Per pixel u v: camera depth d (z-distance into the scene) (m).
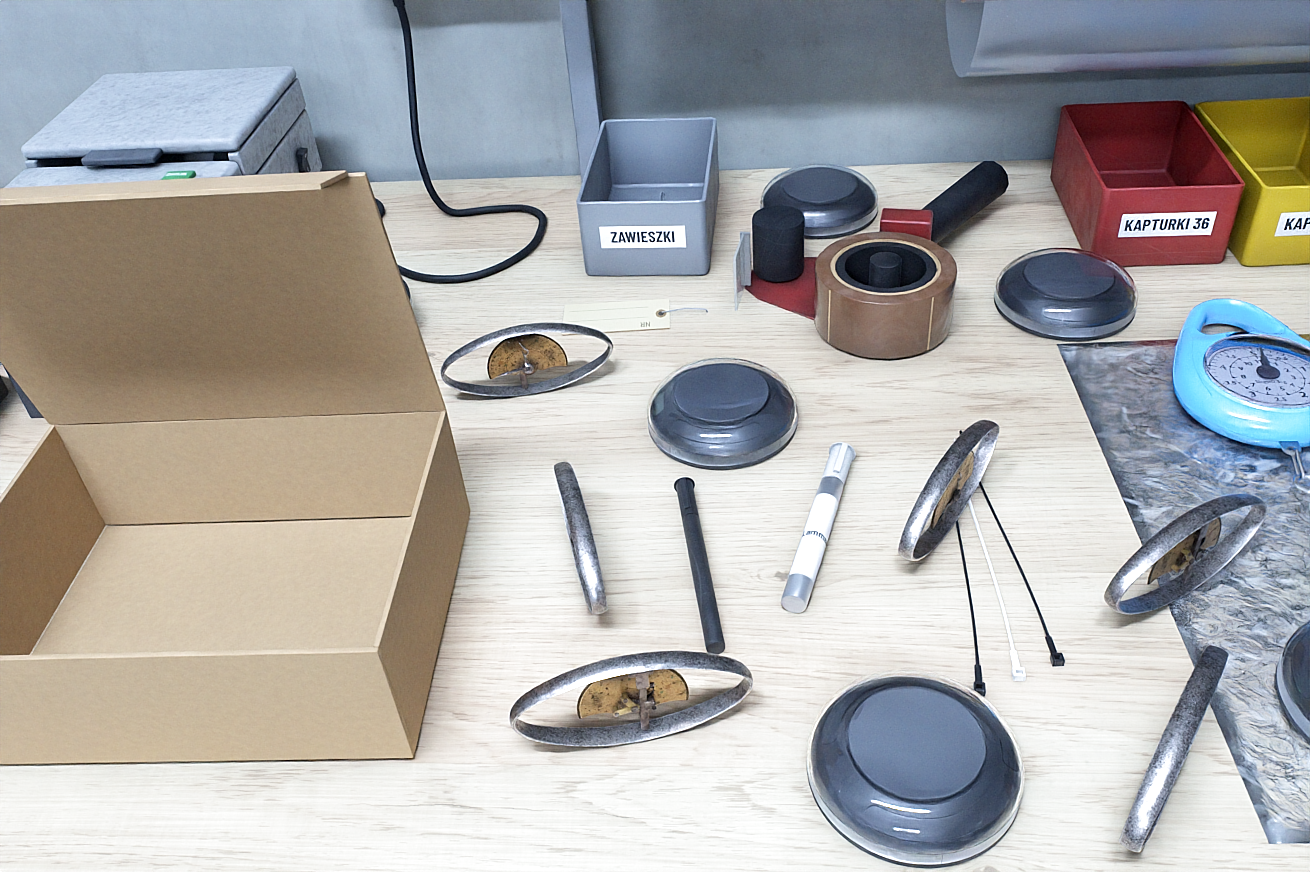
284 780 0.585
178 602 0.686
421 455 0.698
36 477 0.672
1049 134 1.068
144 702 0.563
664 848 0.540
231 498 0.726
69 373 0.654
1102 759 0.561
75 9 1.054
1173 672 0.599
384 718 0.565
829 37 1.024
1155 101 0.982
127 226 0.567
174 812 0.574
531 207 1.042
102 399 0.672
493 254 0.995
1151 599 0.627
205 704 0.563
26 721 0.576
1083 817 0.538
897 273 0.834
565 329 0.799
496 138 1.108
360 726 0.570
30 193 0.525
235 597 0.686
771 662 0.623
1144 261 0.903
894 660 0.618
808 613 0.648
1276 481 0.706
